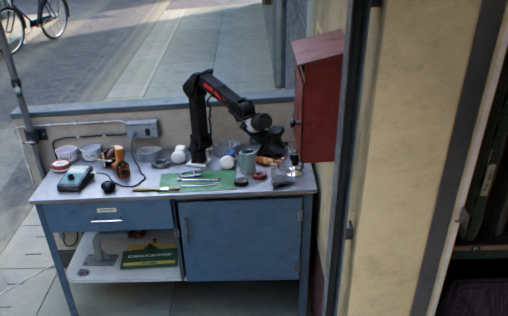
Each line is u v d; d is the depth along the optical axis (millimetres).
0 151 5043
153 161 2562
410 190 1387
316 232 2458
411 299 1622
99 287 3087
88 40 8963
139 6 11452
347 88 1295
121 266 2731
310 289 2776
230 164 2428
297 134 1749
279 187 2255
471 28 1131
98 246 2743
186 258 2520
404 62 1186
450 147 1299
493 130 1430
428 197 1396
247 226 2375
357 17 1193
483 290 1871
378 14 1193
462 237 1669
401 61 1185
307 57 1529
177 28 9130
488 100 1224
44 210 2404
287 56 5337
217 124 2614
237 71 6570
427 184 1372
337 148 1366
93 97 6218
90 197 2340
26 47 8953
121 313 2871
